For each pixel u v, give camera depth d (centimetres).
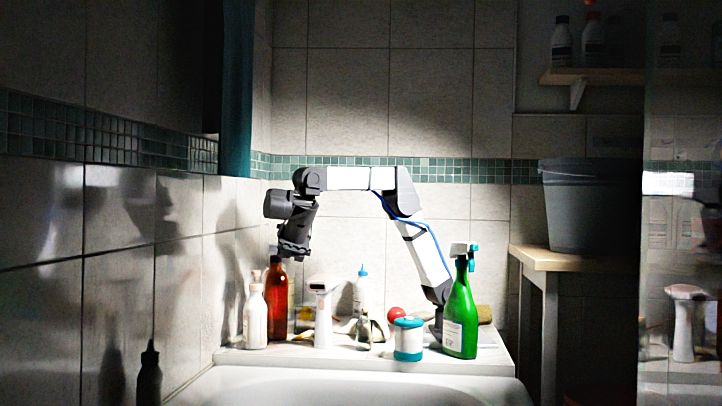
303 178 153.1
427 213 203.6
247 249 183.0
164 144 124.4
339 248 205.9
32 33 82.7
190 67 137.0
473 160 202.4
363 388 144.7
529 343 195.3
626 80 190.3
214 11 136.4
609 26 192.2
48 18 86.1
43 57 85.2
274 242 207.5
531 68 201.7
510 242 201.7
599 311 199.8
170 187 127.7
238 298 175.3
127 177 109.5
